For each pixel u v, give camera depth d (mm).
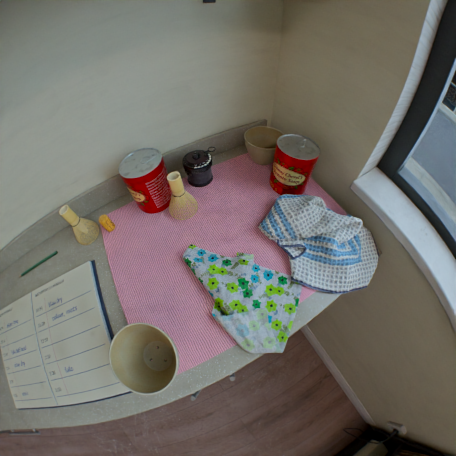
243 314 293
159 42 242
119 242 380
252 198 430
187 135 437
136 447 646
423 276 290
